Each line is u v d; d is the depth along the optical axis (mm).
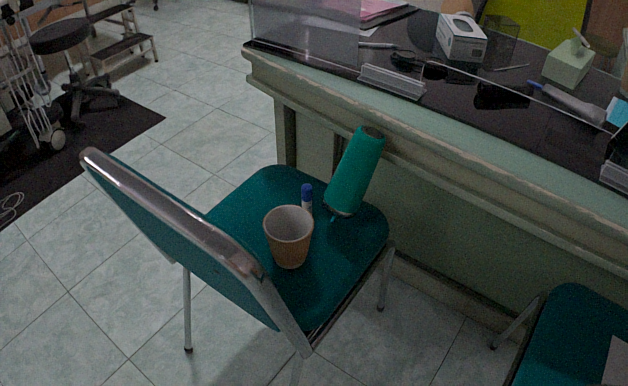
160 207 493
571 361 684
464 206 1051
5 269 1398
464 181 761
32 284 1354
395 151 841
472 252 1127
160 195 505
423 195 1124
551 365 685
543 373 676
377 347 1209
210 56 2663
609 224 580
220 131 2016
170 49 2787
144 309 1301
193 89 2335
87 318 1266
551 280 990
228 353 1198
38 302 1300
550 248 938
